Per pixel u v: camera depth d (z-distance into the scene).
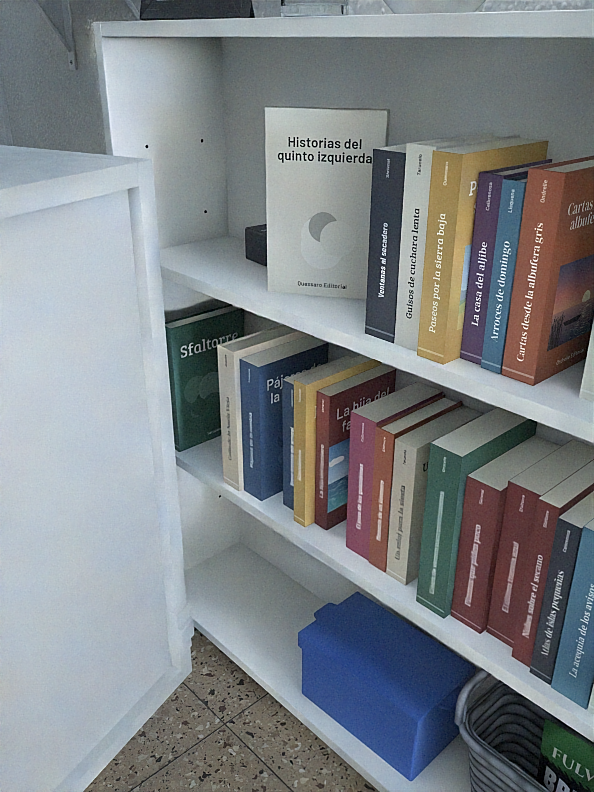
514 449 0.750
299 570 1.228
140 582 1.013
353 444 0.820
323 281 0.836
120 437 0.909
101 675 0.980
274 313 0.813
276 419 0.939
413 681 0.910
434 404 0.835
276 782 0.983
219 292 0.877
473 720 0.831
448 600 0.768
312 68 0.889
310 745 1.034
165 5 0.859
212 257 0.992
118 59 0.905
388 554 0.827
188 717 1.077
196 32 0.754
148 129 0.962
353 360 0.900
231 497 0.995
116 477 0.919
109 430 0.889
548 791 0.745
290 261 0.836
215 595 1.214
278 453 0.963
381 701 0.897
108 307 0.841
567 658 0.668
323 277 0.834
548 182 0.564
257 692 1.118
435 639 1.028
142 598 1.025
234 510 1.308
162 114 0.969
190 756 1.018
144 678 1.073
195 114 1.002
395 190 0.658
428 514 0.746
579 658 0.658
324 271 0.831
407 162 0.639
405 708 0.874
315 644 0.966
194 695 1.113
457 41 0.739
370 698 0.912
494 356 0.647
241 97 0.996
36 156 0.843
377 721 0.921
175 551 1.040
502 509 0.696
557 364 0.644
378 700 0.901
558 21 0.486
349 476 0.841
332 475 0.885
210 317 1.044
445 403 0.837
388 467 0.785
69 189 0.732
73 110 1.358
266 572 1.266
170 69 0.956
